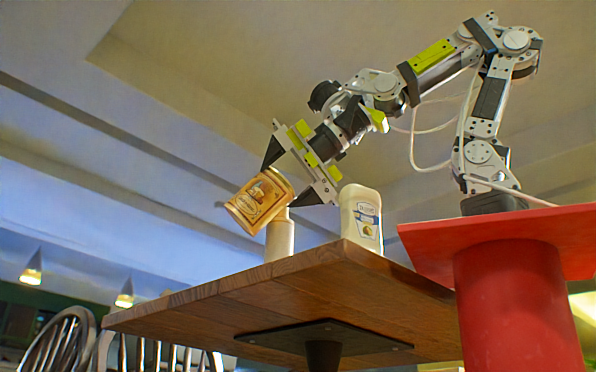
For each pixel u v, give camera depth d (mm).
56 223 4282
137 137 3402
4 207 4044
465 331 668
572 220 607
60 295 6307
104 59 2712
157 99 2893
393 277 674
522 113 3240
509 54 851
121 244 4646
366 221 781
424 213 4004
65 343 1643
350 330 913
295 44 2804
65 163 3601
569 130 3165
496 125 789
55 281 5833
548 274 643
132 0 2248
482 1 2478
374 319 865
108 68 2713
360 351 1085
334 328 906
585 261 722
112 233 4417
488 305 642
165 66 3020
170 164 3534
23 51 2581
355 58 2877
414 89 910
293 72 3010
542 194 3727
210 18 2669
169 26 2735
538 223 620
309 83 3091
